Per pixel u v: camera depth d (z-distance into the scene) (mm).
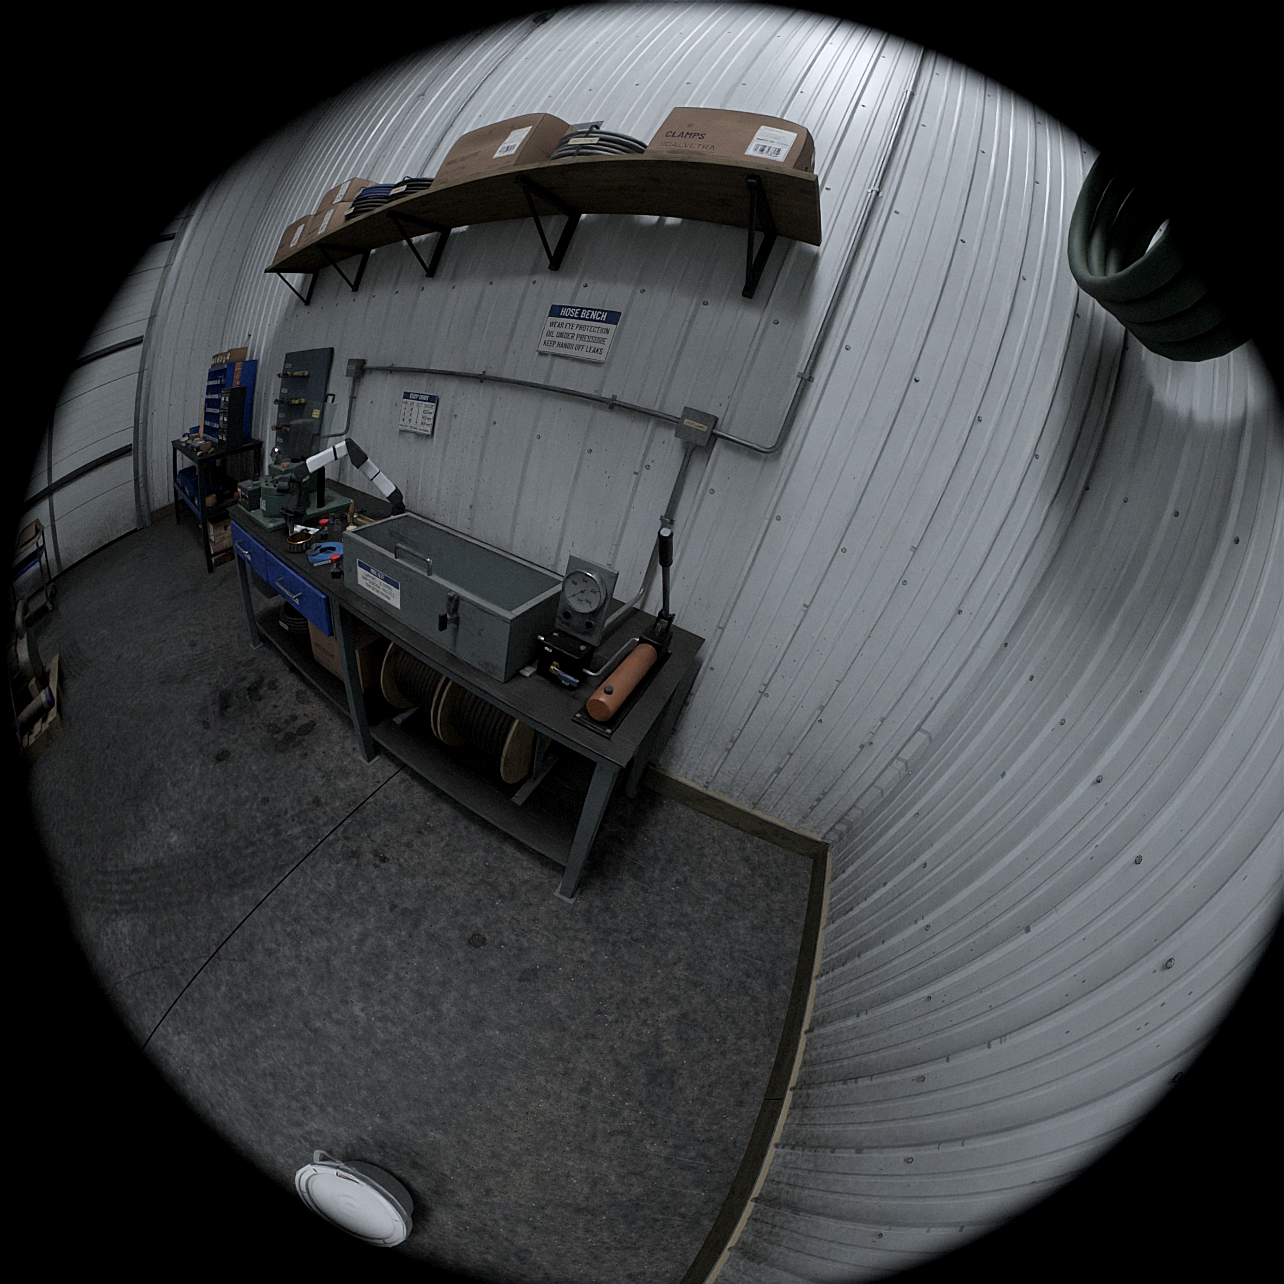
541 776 1600
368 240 926
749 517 1305
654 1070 904
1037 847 639
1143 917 263
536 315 1162
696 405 1189
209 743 1112
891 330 883
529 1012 974
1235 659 226
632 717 1052
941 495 1052
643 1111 762
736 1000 1191
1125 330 450
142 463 1414
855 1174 327
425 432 1492
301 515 1207
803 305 932
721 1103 823
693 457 1271
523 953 1147
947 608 1206
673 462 1298
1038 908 536
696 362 1120
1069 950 388
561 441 1370
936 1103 375
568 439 1363
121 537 1471
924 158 445
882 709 1437
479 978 1012
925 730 1391
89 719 581
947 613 1204
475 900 1245
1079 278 356
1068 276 486
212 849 812
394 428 1554
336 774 1388
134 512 1564
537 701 990
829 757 1596
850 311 884
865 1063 666
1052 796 668
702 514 1349
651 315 1077
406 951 980
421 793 1512
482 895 1272
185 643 1375
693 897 1542
